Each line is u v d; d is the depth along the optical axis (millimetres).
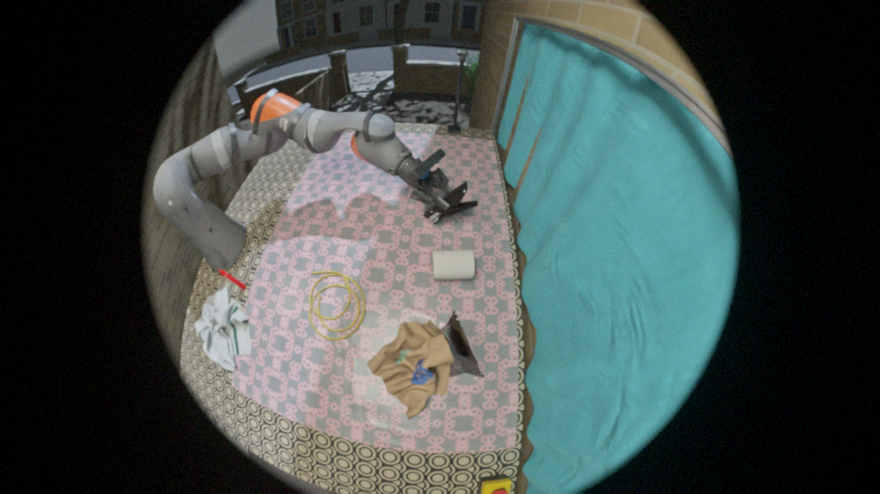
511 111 841
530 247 631
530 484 245
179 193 291
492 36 1157
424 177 606
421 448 342
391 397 418
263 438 257
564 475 173
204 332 374
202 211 406
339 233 668
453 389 440
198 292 462
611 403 183
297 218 690
